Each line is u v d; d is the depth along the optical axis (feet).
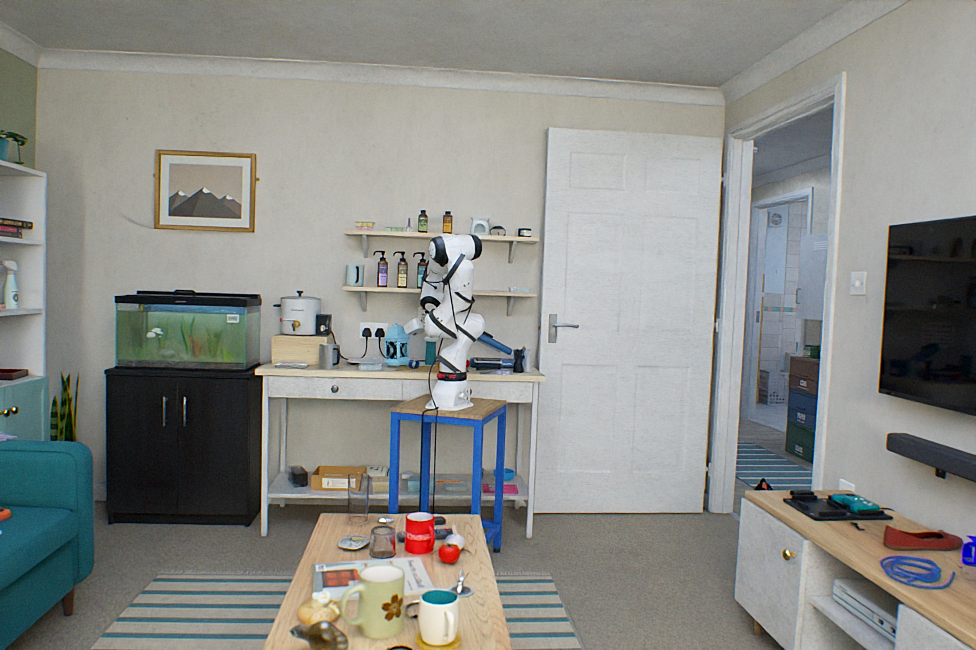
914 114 7.458
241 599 8.334
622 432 12.037
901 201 7.653
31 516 6.868
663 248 11.921
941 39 7.049
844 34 8.732
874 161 8.145
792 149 16.950
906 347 7.160
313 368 10.514
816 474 9.079
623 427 12.034
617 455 12.053
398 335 10.925
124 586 8.524
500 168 12.070
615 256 11.859
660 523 11.706
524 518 11.747
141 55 11.217
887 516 7.072
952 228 6.549
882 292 7.948
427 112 11.899
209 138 11.586
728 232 12.098
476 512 8.928
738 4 8.523
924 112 7.301
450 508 12.134
